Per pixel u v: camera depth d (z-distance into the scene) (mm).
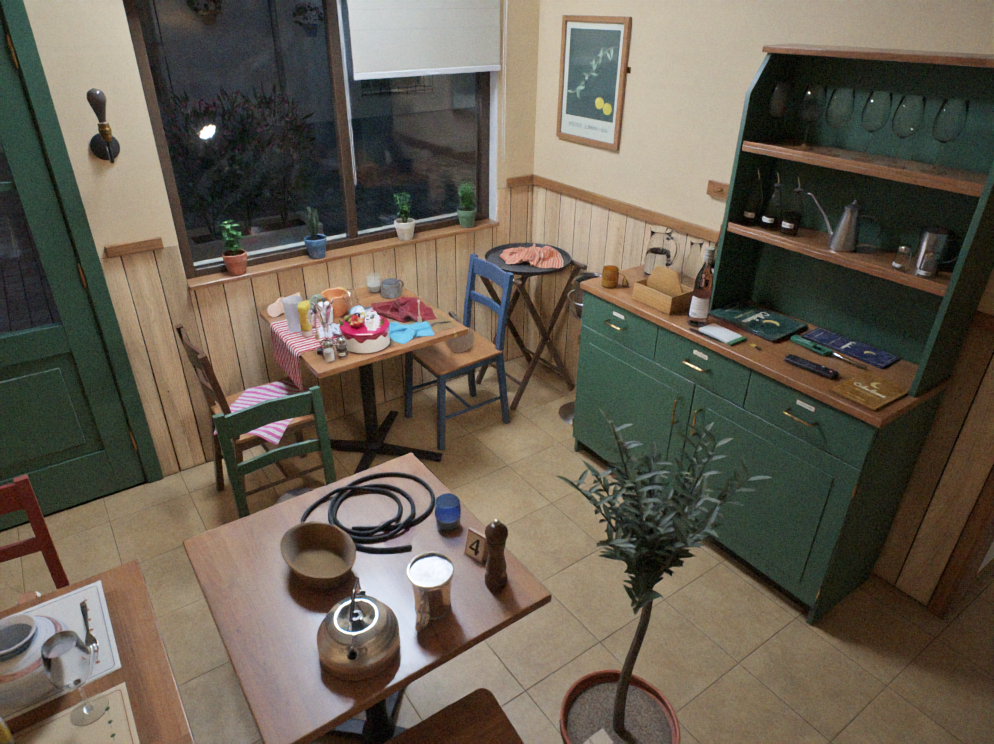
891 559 2559
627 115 3033
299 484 3124
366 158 9023
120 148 2526
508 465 3252
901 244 2019
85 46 2341
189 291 2889
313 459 3293
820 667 2271
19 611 1565
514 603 1586
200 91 7572
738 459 2454
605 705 1857
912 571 2502
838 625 2423
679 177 2889
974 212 1992
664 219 2999
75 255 2626
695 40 2641
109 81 2422
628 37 2892
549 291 3879
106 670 1426
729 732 2070
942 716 2116
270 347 3215
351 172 3170
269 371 3263
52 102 2342
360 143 8889
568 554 2732
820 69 2246
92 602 1587
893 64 2061
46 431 2788
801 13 2278
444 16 3027
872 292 2307
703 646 2345
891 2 2048
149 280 2776
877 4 2081
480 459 3294
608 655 2312
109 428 2928
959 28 1925
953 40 1944
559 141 3456
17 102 2296
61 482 2905
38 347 2640
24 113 2319
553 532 2844
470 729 1606
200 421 3161
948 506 2326
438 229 3554
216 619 1545
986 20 1869
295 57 8005
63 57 2318
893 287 2245
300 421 2781
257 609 1570
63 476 2899
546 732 2070
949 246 2027
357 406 3656
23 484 1818
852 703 2155
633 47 2901
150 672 1424
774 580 2475
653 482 1480
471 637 1502
